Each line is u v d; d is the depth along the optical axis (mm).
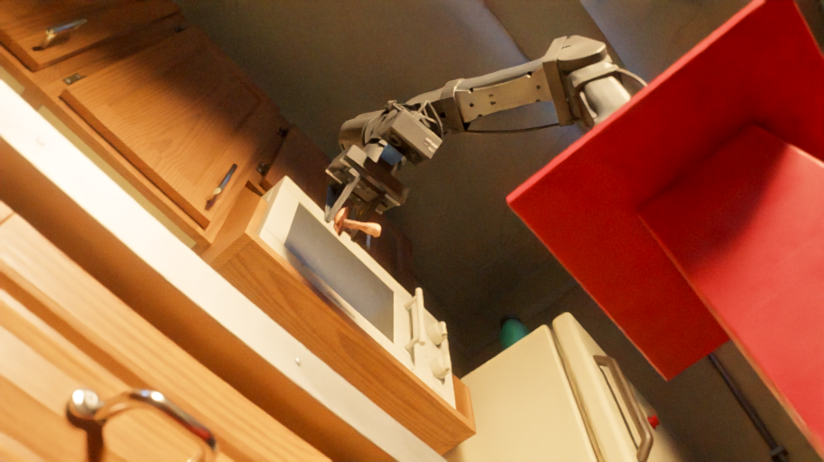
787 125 381
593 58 709
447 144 2291
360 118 886
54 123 870
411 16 2063
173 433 317
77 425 266
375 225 742
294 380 395
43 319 293
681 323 456
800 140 387
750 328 273
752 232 314
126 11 1172
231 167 1046
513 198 403
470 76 2171
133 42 1160
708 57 359
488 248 2511
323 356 939
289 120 2225
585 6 2061
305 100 2191
